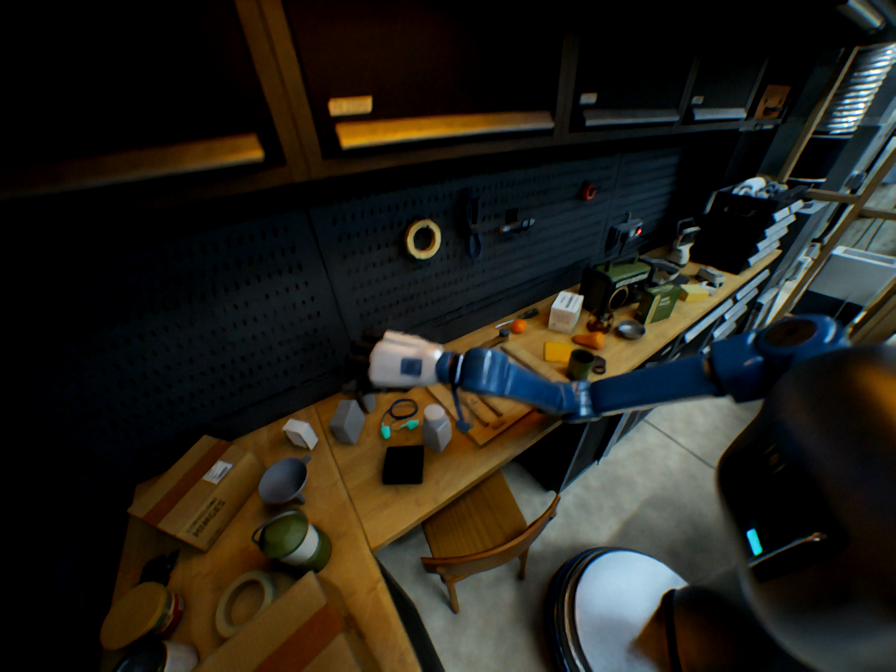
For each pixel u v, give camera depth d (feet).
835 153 5.732
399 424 3.024
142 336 2.091
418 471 2.509
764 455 1.389
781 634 1.185
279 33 1.307
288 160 1.586
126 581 1.996
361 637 1.662
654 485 5.284
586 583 3.530
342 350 3.162
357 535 2.209
